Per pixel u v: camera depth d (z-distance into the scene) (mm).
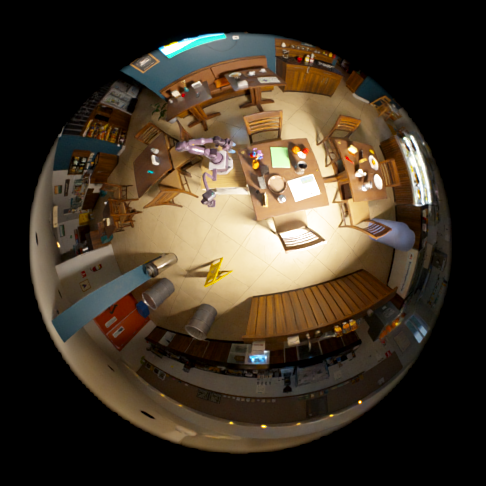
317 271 1899
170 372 1880
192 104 849
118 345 1636
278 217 1379
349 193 1448
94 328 1151
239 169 1148
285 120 1313
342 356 1318
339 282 1666
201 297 2499
